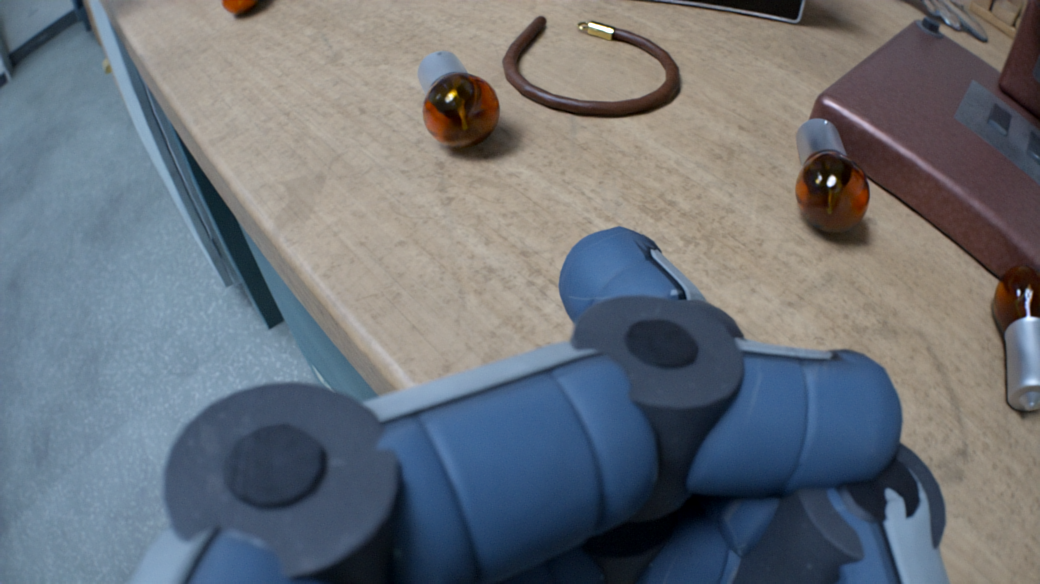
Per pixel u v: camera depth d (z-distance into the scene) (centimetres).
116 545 78.5
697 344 5.4
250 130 18.6
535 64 20.8
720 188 16.8
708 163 17.5
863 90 17.6
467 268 14.8
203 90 20.7
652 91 19.9
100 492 84.1
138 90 67.2
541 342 13.6
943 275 15.1
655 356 5.1
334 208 16.1
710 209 16.3
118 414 94.3
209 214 83.1
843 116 16.8
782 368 5.2
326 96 19.7
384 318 13.9
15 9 194.1
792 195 16.8
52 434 89.8
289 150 17.8
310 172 17.1
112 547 78.1
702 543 6.4
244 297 112.2
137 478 86.9
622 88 19.9
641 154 17.7
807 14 25.9
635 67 20.9
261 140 18.2
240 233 89.2
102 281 114.6
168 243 121.6
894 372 13.1
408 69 20.7
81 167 142.9
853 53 23.6
